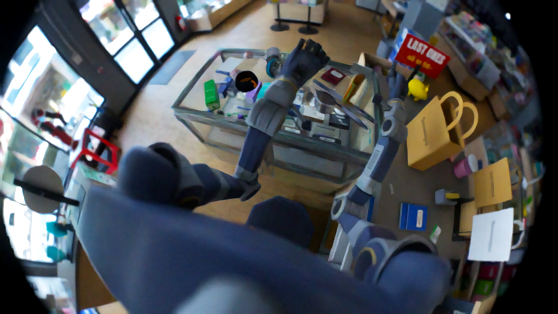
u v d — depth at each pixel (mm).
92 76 1319
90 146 1479
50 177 344
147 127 1906
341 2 3464
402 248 140
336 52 2194
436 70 551
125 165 158
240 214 1348
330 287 85
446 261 82
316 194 1361
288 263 100
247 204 1381
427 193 447
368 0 2943
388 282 109
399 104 364
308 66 333
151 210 127
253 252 102
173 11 2212
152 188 166
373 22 2815
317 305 75
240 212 1355
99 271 82
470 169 373
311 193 1370
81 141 1033
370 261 170
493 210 179
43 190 274
